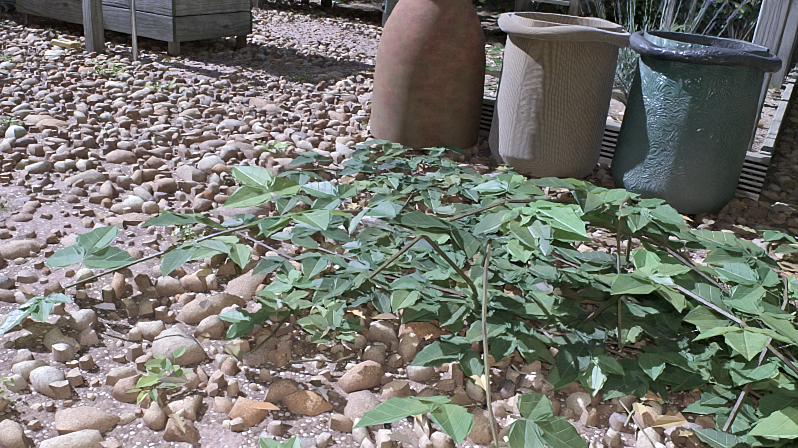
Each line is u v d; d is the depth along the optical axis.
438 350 0.891
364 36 3.601
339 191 0.971
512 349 0.898
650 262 0.925
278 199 1.396
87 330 0.894
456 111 1.743
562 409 0.839
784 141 2.258
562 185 1.003
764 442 0.764
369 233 1.205
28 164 1.472
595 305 1.113
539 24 1.520
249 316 0.921
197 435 0.743
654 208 0.967
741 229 1.459
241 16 2.942
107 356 0.874
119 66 2.390
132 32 2.548
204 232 1.227
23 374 0.802
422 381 0.886
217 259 1.131
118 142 1.659
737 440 0.761
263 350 0.898
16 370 0.805
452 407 0.663
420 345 0.962
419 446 0.766
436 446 0.764
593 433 0.815
